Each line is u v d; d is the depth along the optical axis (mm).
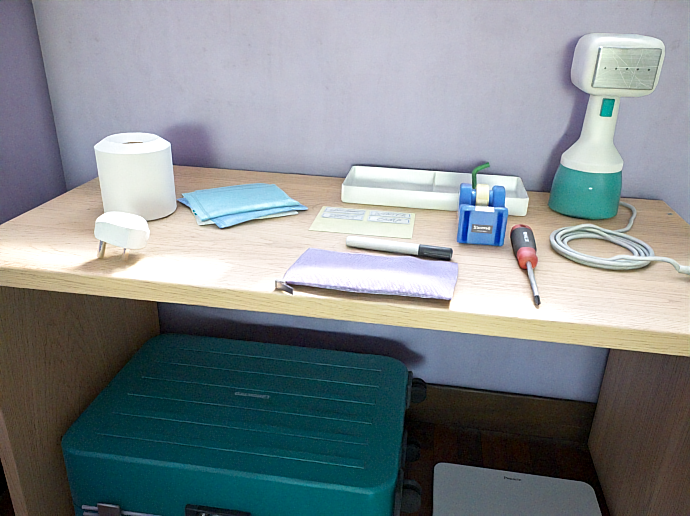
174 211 908
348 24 1014
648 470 940
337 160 1113
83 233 815
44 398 929
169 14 1052
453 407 1285
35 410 910
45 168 1153
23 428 887
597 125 902
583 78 842
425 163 1091
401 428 951
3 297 818
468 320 649
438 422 1307
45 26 1095
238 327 1300
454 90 1032
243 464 866
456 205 945
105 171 832
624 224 919
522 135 1045
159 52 1082
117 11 1064
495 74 1011
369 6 998
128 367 1079
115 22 1072
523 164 1065
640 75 813
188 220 875
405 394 1035
